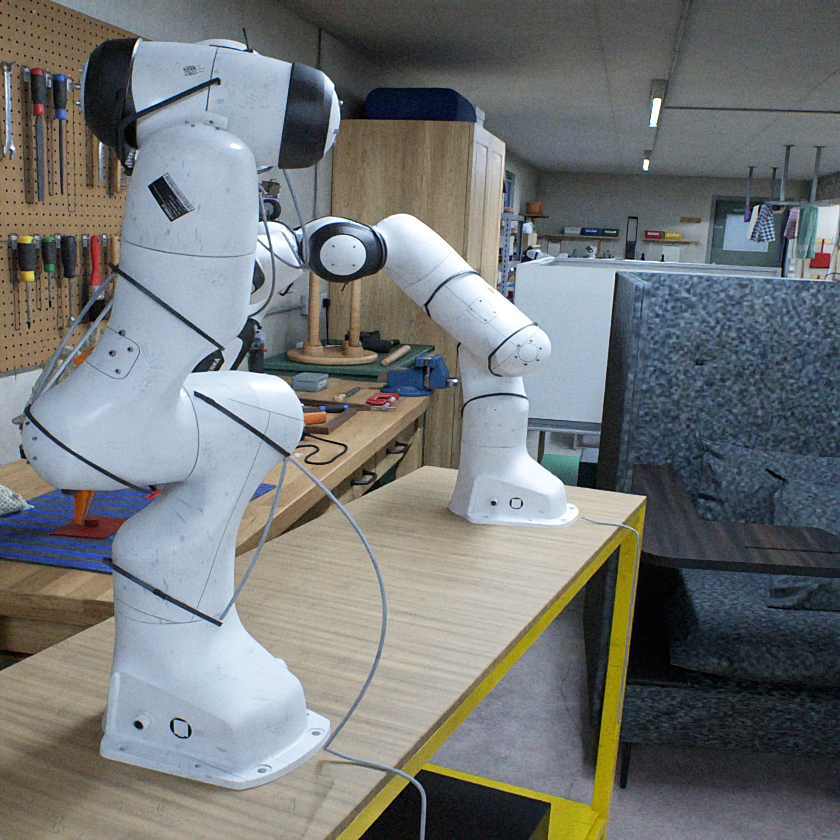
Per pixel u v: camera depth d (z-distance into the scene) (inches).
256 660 36.02
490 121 269.34
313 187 152.29
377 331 157.83
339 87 159.98
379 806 34.62
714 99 206.50
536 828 70.29
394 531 62.29
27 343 81.01
